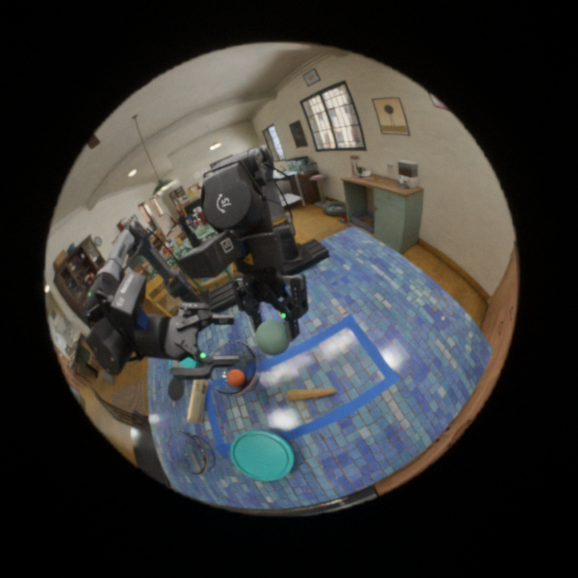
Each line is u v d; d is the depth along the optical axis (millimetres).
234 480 168
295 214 3280
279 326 257
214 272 155
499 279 481
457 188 737
